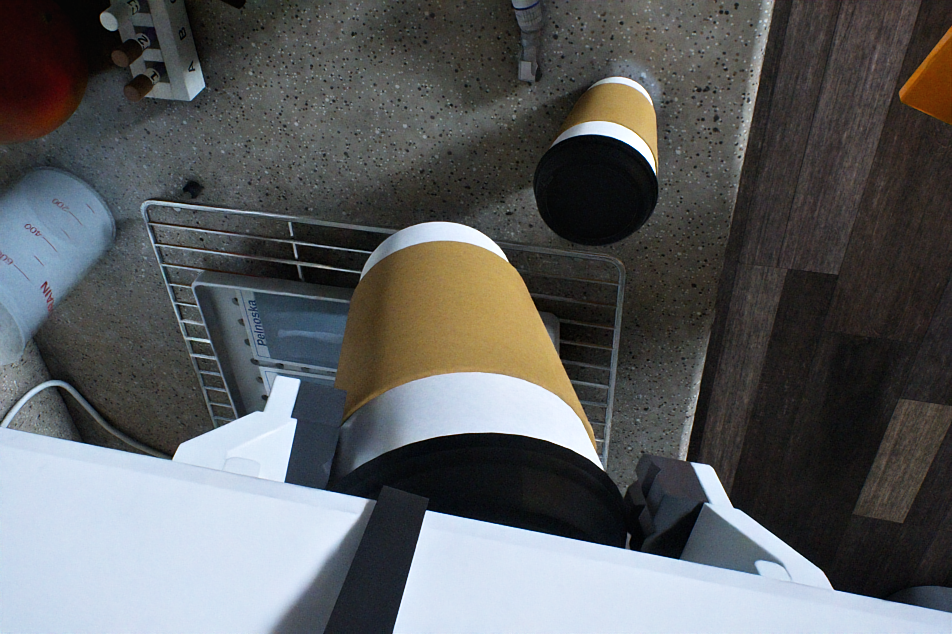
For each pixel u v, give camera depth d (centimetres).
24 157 70.2
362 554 11.4
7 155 70.6
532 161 58.1
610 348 62.9
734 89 51.3
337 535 12.1
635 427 71.8
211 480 12.6
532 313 21.4
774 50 140.0
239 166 65.0
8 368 83.0
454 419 16.7
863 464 192.6
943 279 158.3
